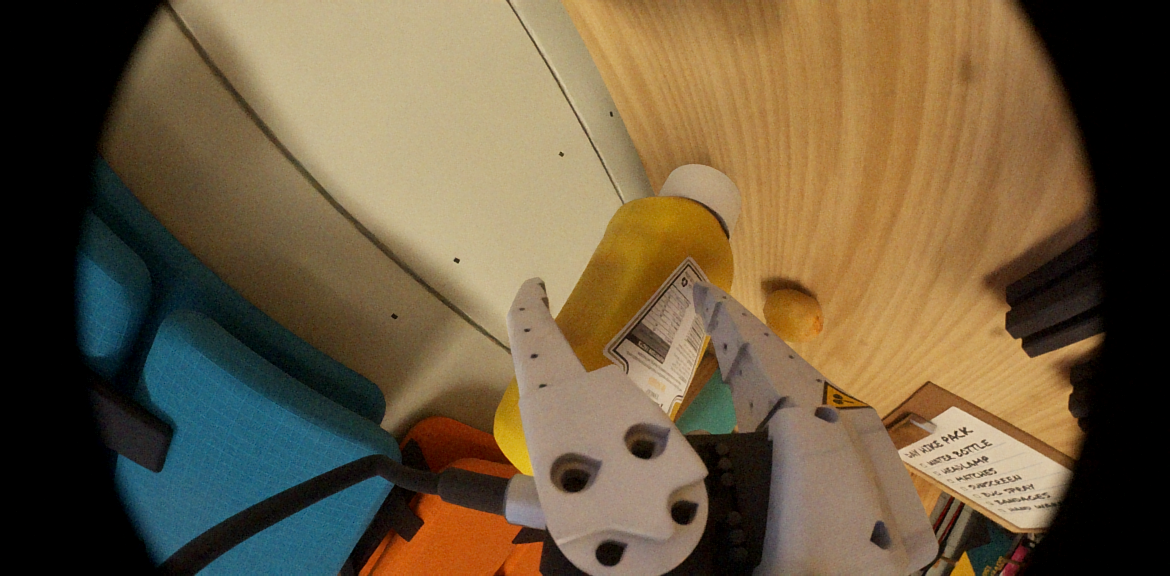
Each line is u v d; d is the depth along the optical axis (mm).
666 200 104
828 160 122
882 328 164
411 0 114
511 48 168
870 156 100
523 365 63
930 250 100
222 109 72
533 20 165
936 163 73
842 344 216
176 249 66
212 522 50
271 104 92
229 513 59
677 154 211
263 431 80
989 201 57
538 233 244
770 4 81
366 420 130
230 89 73
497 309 246
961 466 136
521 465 78
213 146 76
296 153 114
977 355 95
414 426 213
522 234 235
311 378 137
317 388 140
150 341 54
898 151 86
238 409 72
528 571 266
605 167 265
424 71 143
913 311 131
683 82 153
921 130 70
